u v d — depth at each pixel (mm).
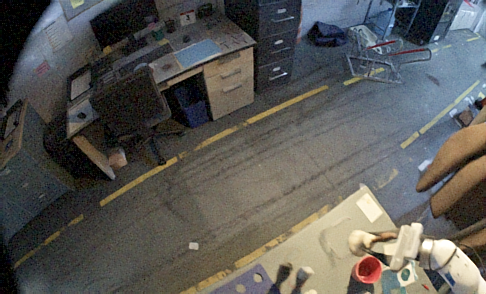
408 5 2559
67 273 1522
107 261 1627
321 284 873
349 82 2539
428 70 2843
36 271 1459
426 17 2721
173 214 1841
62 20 1071
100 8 1246
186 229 1796
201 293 841
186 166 2023
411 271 761
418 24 2947
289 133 2198
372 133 2248
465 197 802
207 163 2041
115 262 1632
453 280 403
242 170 2026
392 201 1952
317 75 2555
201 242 1761
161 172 1990
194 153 2078
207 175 1995
